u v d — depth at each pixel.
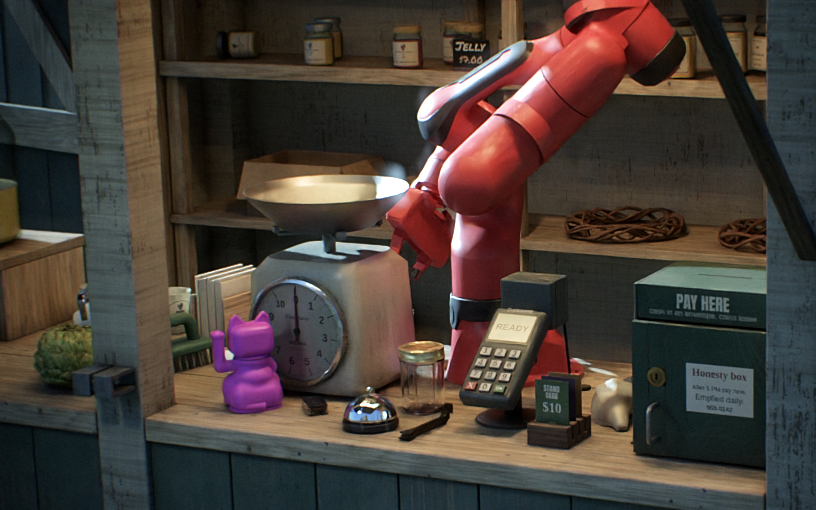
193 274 5.354
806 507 2.936
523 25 4.834
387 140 5.397
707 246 4.782
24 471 3.548
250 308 3.873
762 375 3.033
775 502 2.954
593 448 3.187
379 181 3.614
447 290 5.415
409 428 3.310
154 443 3.416
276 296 3.476
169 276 5.338
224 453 3.360
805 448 2.918
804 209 2.845
